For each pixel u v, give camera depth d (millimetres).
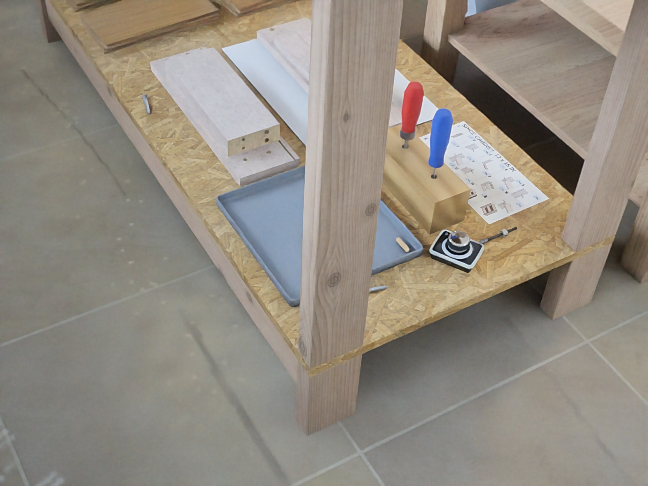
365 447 1453
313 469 1422
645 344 1622
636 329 1645
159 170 1729
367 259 1240
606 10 1563
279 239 1518
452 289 1462
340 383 1411
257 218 1550
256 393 1515
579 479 1430
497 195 1619
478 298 1461
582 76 1931
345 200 1137
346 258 1214
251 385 1525
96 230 1756
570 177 1922
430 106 1783
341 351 1354
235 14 1974
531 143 1994
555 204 1610
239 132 1622
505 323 1641
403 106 1525
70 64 2119
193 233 1762
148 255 1717
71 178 1853
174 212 1799
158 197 1826
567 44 2012
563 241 1548
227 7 1997
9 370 1524
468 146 1708
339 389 1420
